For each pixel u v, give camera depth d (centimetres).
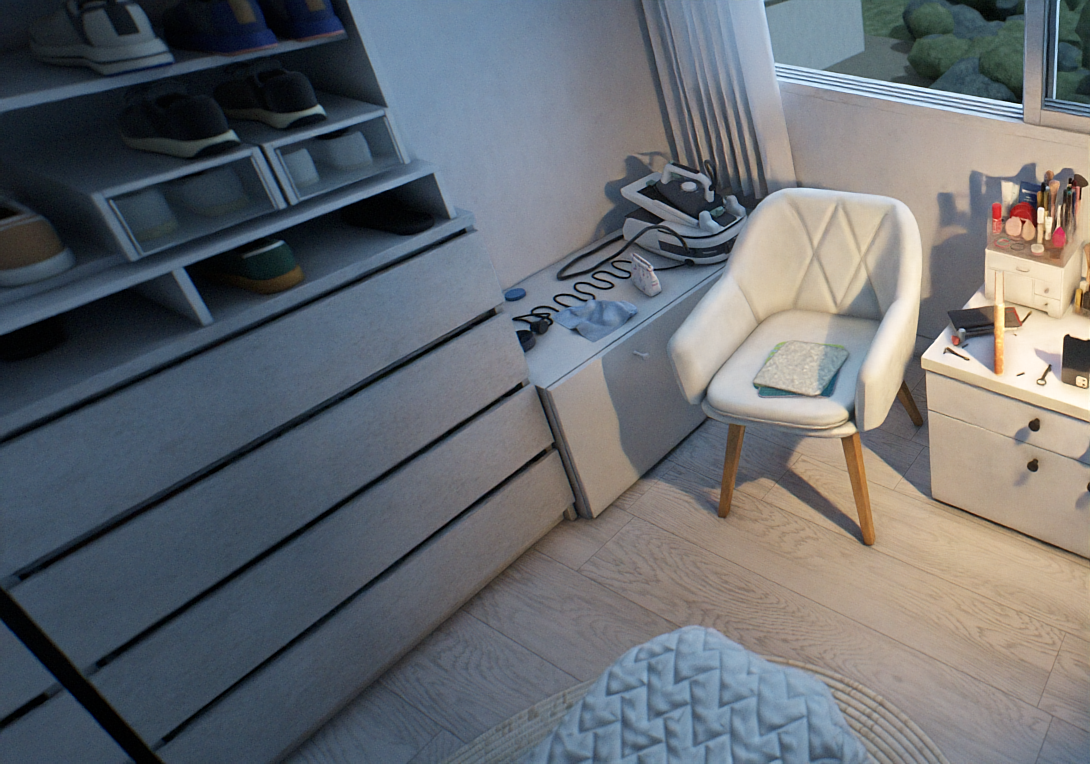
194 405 129.9
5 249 111.9
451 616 186.4
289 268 139.6
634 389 214.9
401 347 159.1
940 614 188.8
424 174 157.6
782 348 206.6
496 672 174.6
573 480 205.5
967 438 202.0
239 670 143.5
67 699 122.4
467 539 181.4
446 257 164.0
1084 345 179.3
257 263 135.5
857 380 182.0
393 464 162.2
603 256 246.2
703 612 188.4
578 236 249.8
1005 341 201.5
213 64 132.5
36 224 114.4
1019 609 190.3
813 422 185.0
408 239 156.6
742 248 214.7
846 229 219.6
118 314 132.4
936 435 206.7
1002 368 188.5
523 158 227.0
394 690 170.7
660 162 275.5
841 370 200.6
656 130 271.0
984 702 170.3
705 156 269.7
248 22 131.0
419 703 168.3
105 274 120.8
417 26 193.9
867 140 246.9
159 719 133.8
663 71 259.4
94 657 124.4
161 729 134.3
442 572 177.2
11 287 113.9
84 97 142.5
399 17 189.8
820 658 178.6
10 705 116.6
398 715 166.1
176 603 132.9
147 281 132.5
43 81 119.1
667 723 123.4
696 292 230.2
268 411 139.8
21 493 113.4
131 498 124.8
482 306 173.6
